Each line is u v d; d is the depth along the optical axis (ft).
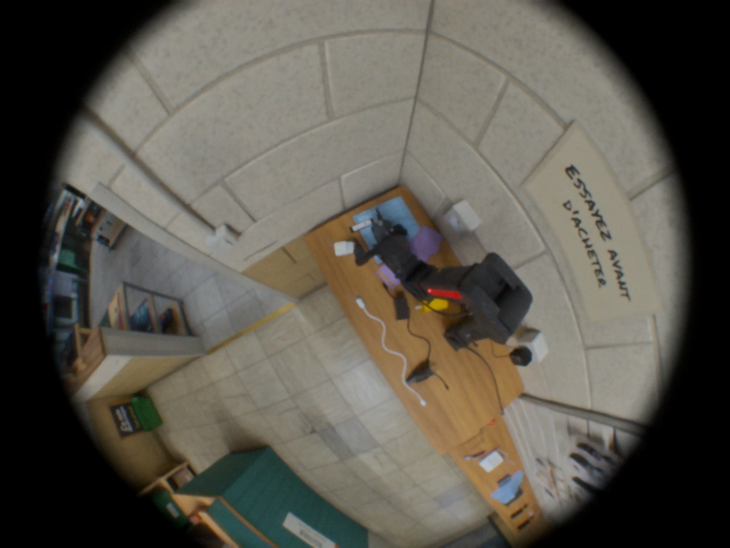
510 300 0.950
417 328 2.146
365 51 0.862
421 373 1.915
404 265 1.718
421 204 2.490
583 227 0.730
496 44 0.507
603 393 0.628
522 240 1.322
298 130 1.268
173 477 2.109
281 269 3.091
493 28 0.422
